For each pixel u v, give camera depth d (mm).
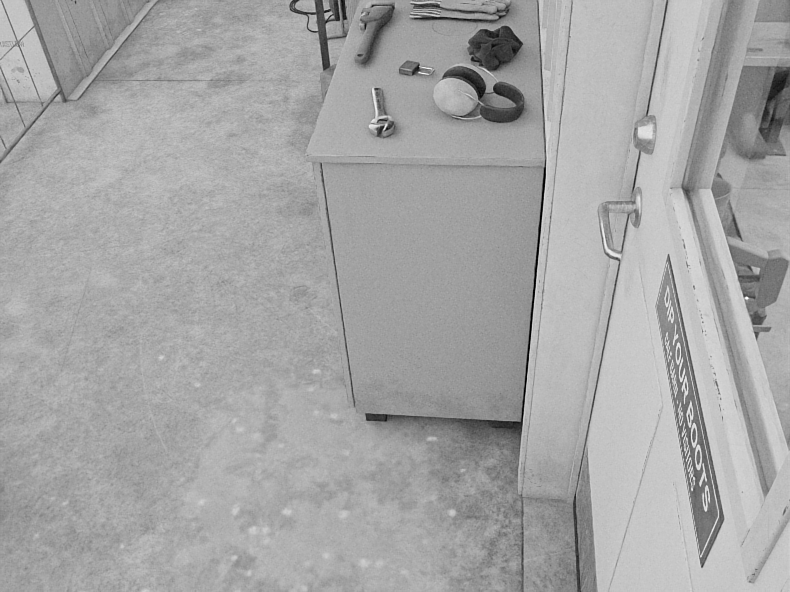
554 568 1907
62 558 1988
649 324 1179
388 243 1771
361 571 1927
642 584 1133
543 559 1926
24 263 2865
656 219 1159
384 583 1901
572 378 1717
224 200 3087
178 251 2870
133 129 3521
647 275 1210
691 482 895
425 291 1860
